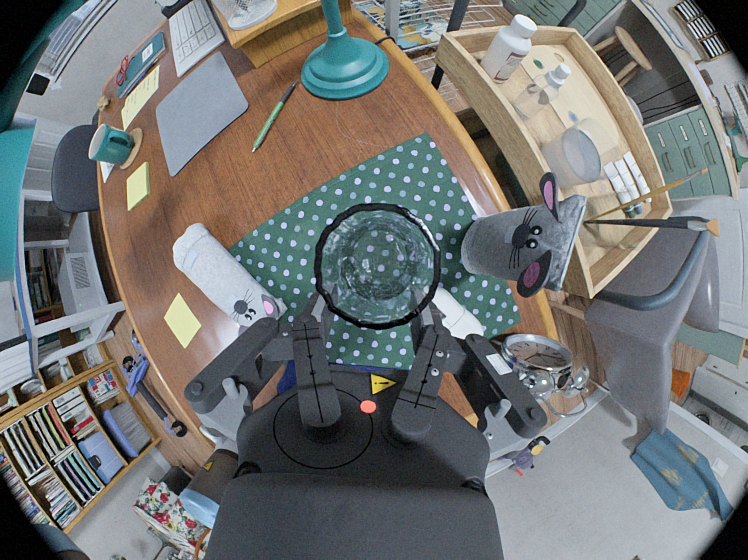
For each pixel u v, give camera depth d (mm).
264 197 324
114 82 266
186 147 307
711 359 1043
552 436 1108
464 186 318
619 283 687
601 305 714
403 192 320
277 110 297
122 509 550
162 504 690
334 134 311
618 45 413
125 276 344
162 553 527
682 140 376
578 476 740
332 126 309
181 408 380
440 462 59
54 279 732
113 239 334
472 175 316
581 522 483
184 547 566
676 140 416
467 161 313
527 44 174
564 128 278
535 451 908
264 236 330
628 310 570
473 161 315
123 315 1142
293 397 77
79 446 488
